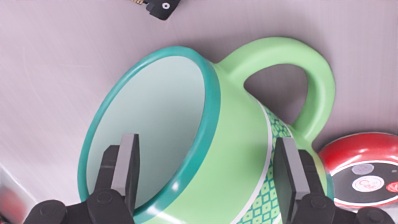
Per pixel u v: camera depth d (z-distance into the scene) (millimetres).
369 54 246
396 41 239
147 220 199
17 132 311
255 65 221
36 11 234
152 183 272
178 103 270
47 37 247
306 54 229
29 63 262
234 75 220
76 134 309
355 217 176
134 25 238
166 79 256
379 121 286
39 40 249
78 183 237
